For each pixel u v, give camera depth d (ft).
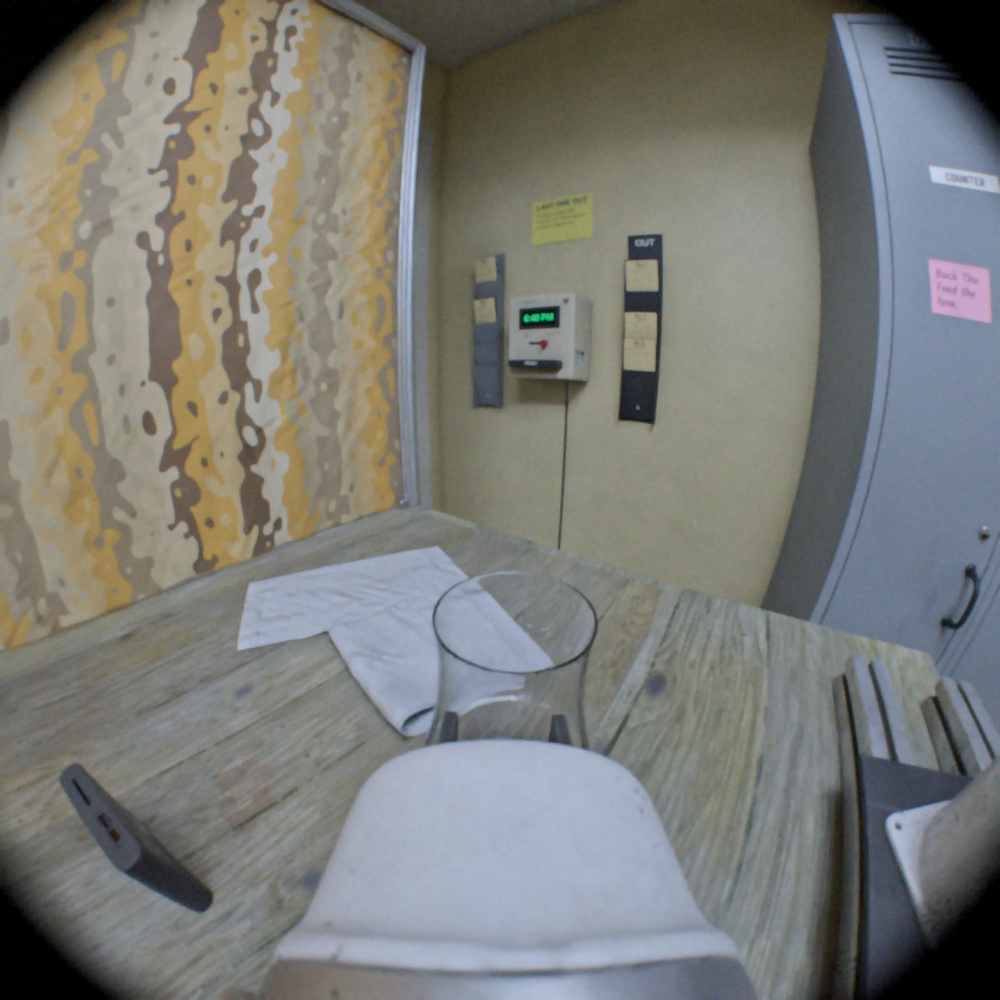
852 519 1.205
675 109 1.846
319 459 1.726
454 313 3.901
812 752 0.563
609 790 0.189
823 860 0.317
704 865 0.400
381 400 1.935
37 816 0.228
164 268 0.889
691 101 1.733
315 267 1.416
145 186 0.686
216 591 1.215
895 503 1.051
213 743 0.608
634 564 3.430
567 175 2.653
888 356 0.935
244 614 1.097
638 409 2.964
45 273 0.519
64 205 0.471
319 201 1.296
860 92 0.501
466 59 2.554
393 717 0.731
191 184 0.821
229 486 1.346
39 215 0.413
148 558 1.085
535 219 2.994
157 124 0.587
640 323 2.661
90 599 0.873
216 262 1.040
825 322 1.749
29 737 0.368
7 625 0.568
